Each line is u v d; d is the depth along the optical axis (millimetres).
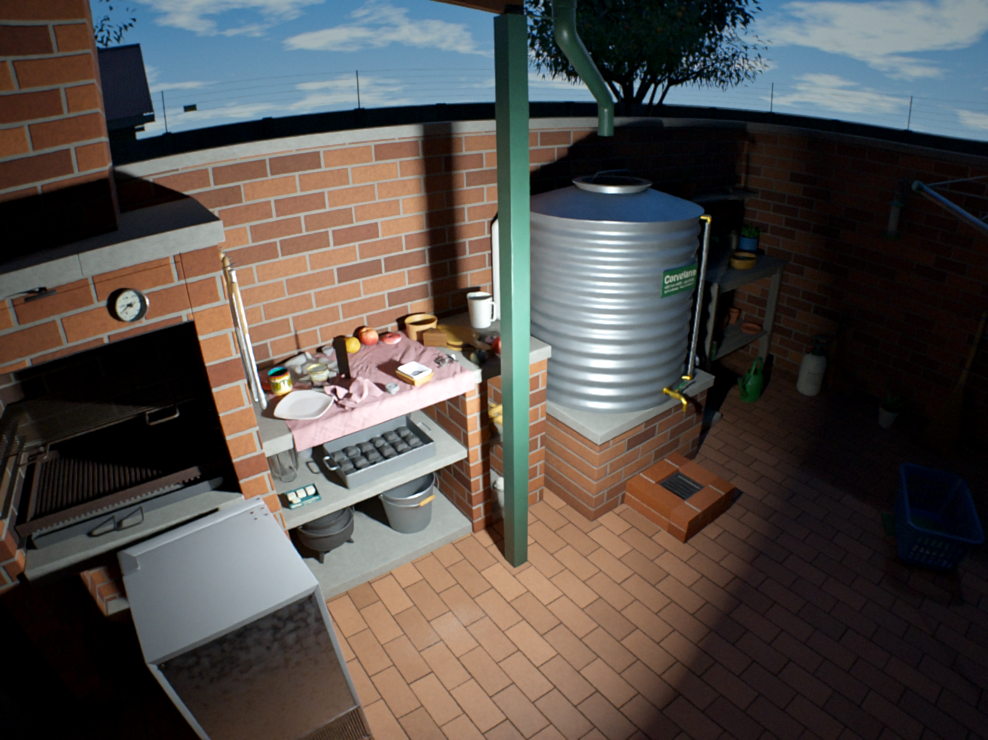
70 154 1247
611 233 2238
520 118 1641
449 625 2142
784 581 2229
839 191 3352
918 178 2859
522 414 2099
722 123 3589
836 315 3631
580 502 2719
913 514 2492
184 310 1407
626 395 2543
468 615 2189
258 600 1237
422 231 2556
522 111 1636
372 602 2250
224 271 1560
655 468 2817
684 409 2544
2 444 1354
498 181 1756
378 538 2534
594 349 2466
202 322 1450
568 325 2488
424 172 2454
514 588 2320
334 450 2404
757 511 2675
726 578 2289
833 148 3288
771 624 2025
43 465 1680
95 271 1208
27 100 1127
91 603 1823
